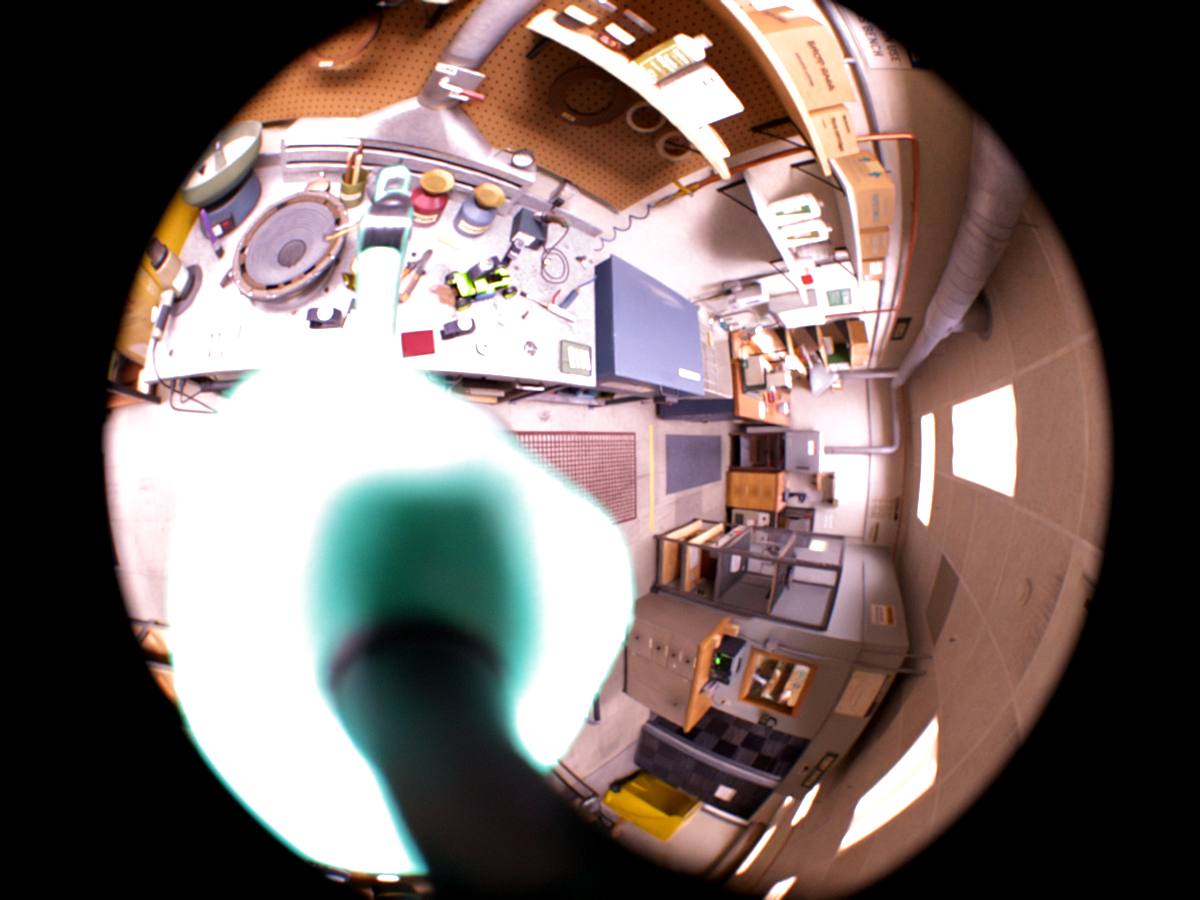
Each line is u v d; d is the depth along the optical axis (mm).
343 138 183
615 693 2474
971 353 749
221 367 220
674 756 2364
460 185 537
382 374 62
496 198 571
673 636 2043
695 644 1893
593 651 116
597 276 1118
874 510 2908
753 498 3676
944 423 1380
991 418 615
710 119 312
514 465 94
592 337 1031
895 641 1137
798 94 156
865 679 1200
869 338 1783
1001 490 509
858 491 3102
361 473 58
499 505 88
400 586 64
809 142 296
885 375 2052
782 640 1794
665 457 2910
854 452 3142
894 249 684
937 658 736
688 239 1057
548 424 1954
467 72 163
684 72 215
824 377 2488
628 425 2516
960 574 832
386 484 63
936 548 1372
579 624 110
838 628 1565
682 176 654
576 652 109
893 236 609
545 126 440
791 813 1378
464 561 79
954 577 914
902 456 2603
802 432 3205
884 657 1139
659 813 1844
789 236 722
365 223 197
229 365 239
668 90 256
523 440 1822
